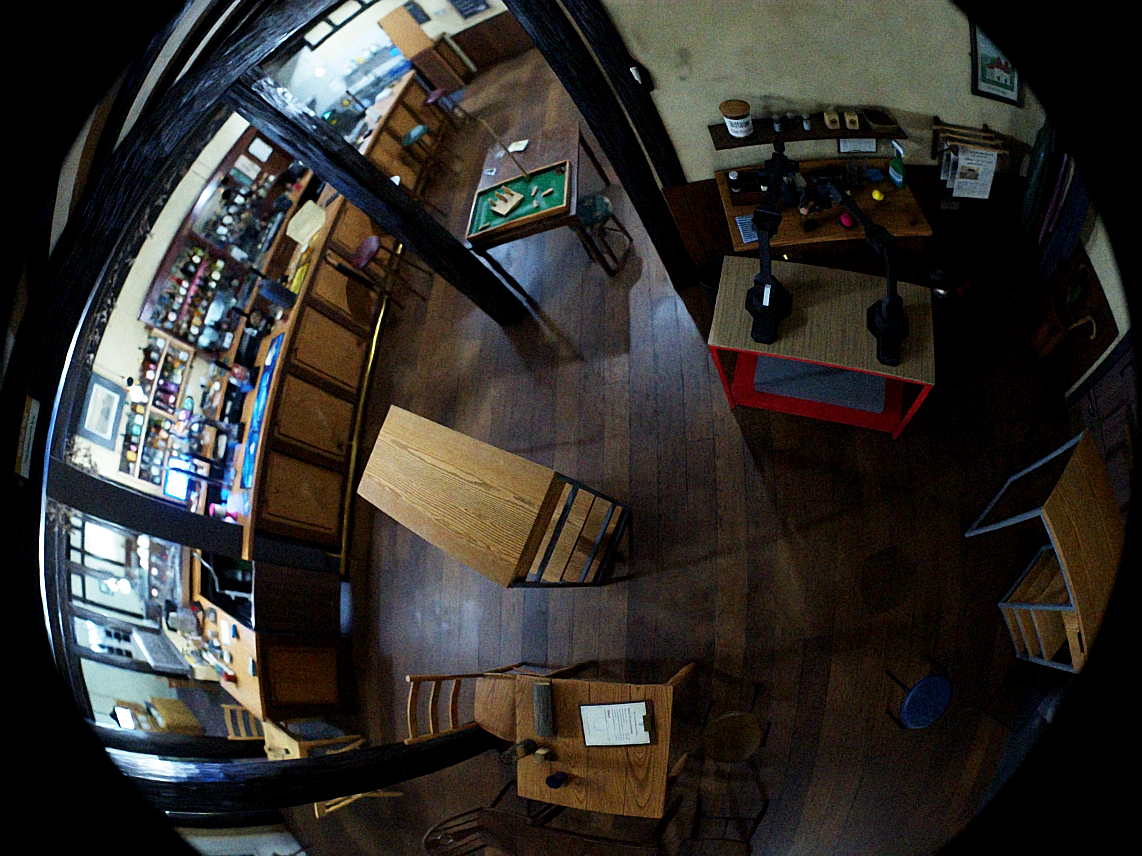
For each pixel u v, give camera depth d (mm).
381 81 5647
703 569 2354
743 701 1999
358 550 3455
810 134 1434
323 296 3474
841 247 1728
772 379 2258
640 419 2785
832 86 1264
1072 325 1126
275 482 2908
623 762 1506
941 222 1822
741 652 2109
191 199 3399
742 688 2030
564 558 2207
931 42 746
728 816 1716
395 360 3925
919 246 1565
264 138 4249
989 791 786
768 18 1026
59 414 1515
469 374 3476
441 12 4481
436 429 2118
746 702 1989
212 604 2776
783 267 1806
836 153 1641
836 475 2185
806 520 2191
